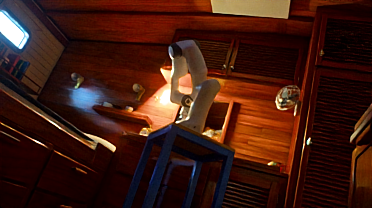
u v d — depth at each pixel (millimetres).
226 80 2465
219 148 1543
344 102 1763
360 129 963
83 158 1815
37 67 3098
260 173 1843
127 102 2881
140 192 1939
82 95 3045
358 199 864
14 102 1276
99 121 2829
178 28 2810
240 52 2518
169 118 2698
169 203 1864
